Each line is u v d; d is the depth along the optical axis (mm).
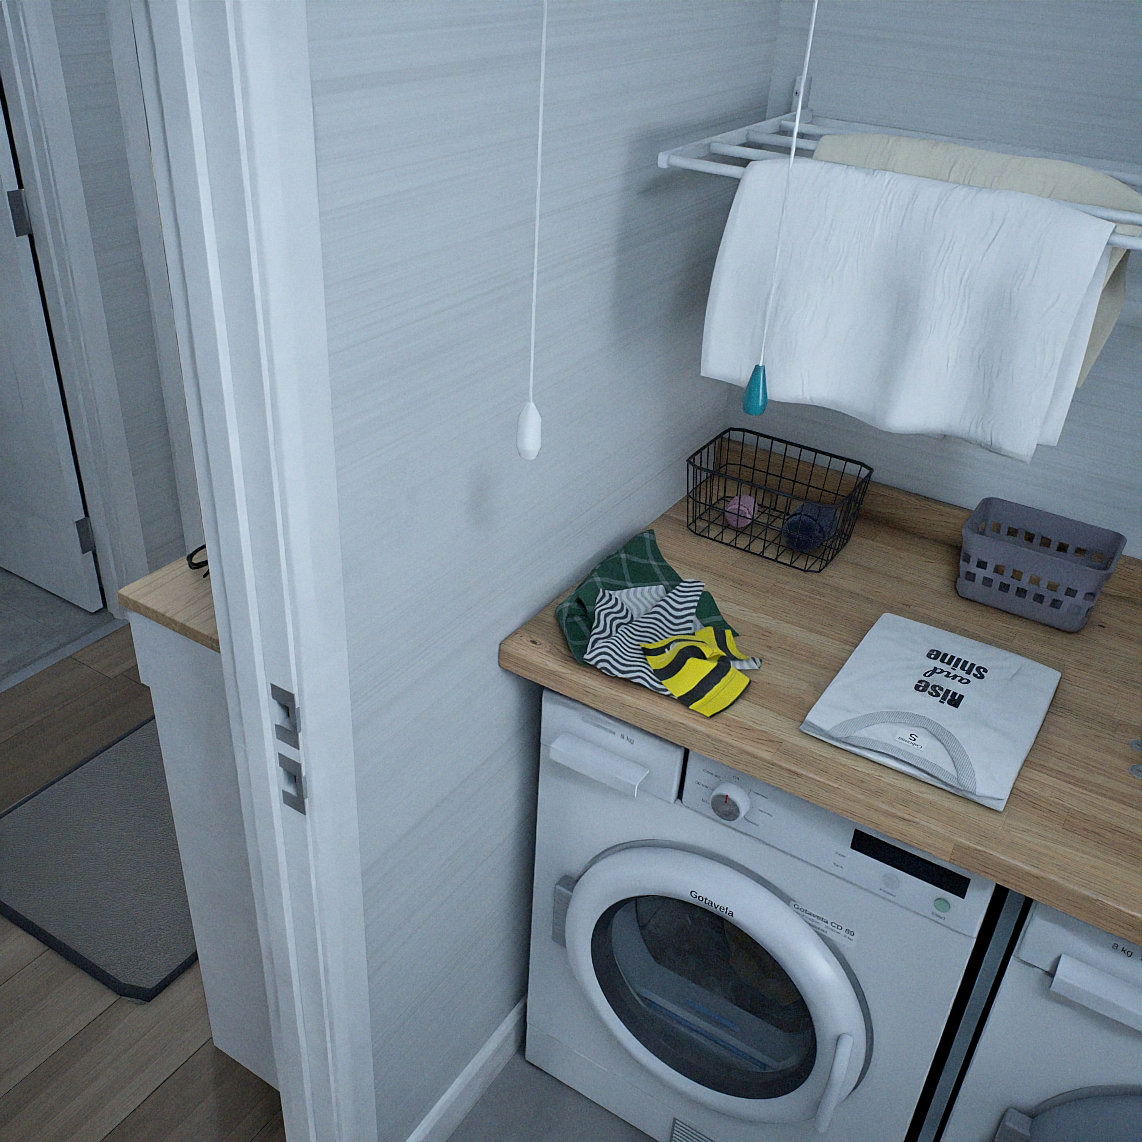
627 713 1360
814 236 1161
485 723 1477
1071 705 1383
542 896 1693
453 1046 1741
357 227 968
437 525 1226
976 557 1532
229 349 938
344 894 1283
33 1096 1834
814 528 1571
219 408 960
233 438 975
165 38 814
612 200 1318
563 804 1575
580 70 1176
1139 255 1427
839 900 1371
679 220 1482
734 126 1531
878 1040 1437
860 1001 1436
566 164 1211
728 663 1392
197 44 814
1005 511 1611
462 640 1354
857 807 1231
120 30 2383
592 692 1378
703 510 1767
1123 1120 1233
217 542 1065
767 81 1573
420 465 1162
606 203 1309
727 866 1441
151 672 1503
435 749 1385
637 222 1387
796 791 1268
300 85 845
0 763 2494
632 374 1512
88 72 2368
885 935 1355
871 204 1131
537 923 1729
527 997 1932
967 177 1262
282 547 1020
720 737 1296
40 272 2669
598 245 1324
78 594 2981
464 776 1475
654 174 1384
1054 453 1589
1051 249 1054
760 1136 1653
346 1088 1452
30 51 2245
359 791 1267
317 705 1123
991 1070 1355
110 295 2588
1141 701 1398
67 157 2373
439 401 1154
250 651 1094
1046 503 1625
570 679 1389
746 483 1594
